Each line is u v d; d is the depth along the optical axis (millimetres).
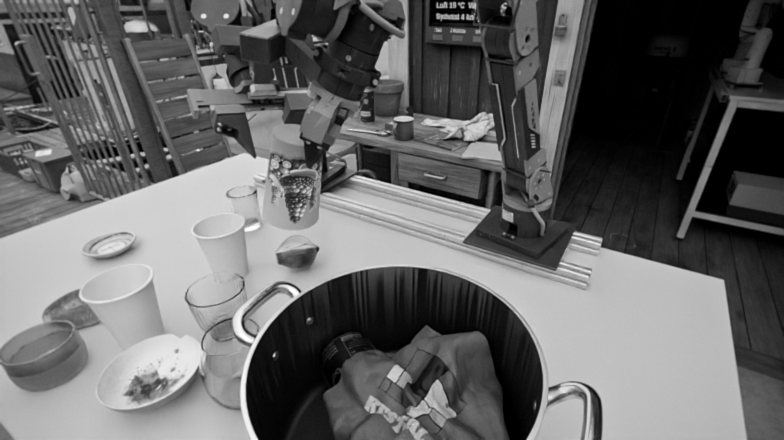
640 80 4497
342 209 972
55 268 778
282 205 524
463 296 501
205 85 2283
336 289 497
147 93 2038
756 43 2180
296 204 526
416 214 975
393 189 1030
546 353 593
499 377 496
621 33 4402
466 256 816
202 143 2296
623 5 4288
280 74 884
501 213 810
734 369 568
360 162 2216
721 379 553
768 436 1405
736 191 2429
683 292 717
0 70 6642
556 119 1641
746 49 2520
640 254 2404
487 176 1472
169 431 486
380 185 1052
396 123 1533
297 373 491
